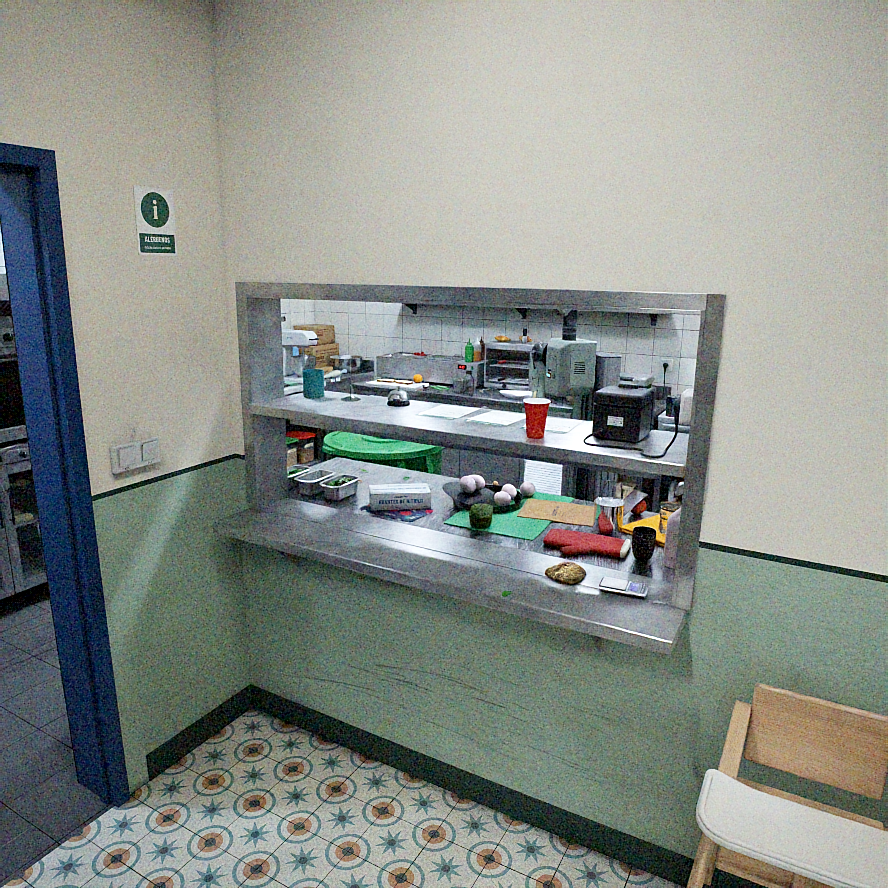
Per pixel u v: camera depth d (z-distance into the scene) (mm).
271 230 2293
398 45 1930
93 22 1892
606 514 2316
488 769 2305
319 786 2420
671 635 1712
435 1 1850
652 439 2015
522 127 1805
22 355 2019
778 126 1517
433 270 2023
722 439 1716
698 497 1764
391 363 5772
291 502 2666
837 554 1637
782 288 1581
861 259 1491
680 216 1658
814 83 1466
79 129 1903
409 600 2324
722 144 1580
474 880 2044
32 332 1969
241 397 2505
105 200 2003
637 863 2082
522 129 1806
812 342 1573
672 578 2036
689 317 4893
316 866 2086
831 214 1502
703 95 1578
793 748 1649
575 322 2987
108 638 2184
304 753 2588
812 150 1494
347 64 2023
